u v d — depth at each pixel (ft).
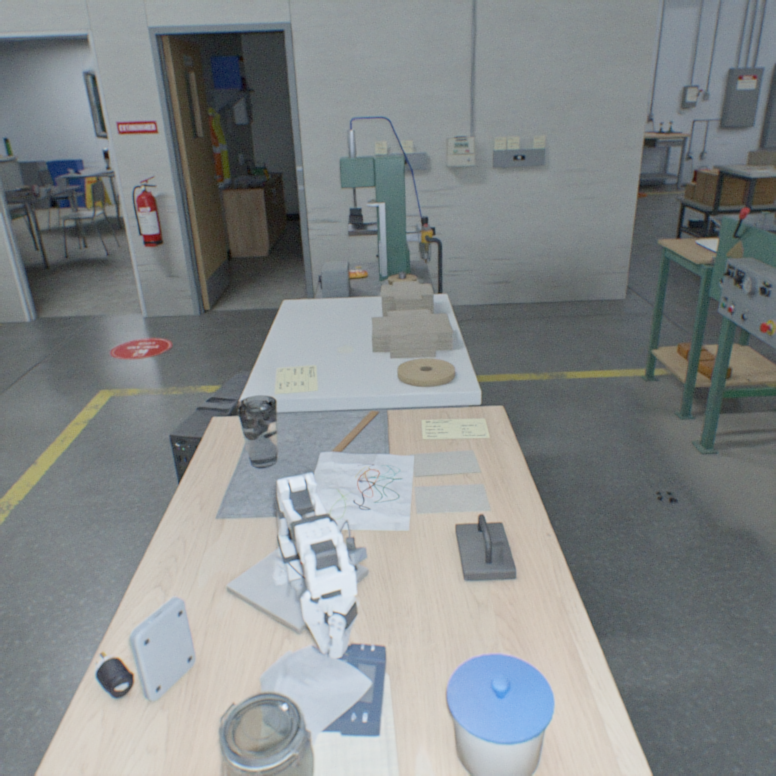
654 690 6.480
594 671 3.082
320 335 7.855
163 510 9.585
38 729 6.307
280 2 15.081
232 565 3.862
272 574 3.720
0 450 11.406
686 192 23.276
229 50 25.497
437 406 6.491
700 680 6.570
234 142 25.751
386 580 3.701
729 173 20.200
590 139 16.433
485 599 3.538
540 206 17.076
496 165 16.538
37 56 34.764
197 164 17.747
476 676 2.699
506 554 3.770
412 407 6.489
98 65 15.535
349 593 2.766
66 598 7.956
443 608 3.487
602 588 7.809
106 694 3.054
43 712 6.481
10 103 35.656
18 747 6.138
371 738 2.792
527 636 3.291
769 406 11.968
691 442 10.847
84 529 9.224
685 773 5.695
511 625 3.361
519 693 2.616
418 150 16.452
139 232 16.746
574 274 17.832
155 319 17.870
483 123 16.228
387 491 4.490
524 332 15.971
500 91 15.942
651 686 6.524
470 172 16.694
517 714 2.529
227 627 3.414
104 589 8.080
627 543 8.554
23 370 14.782
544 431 11.386
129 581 8.199
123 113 15.961
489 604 3.503
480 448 5.015
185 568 3.852
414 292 8.425
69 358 15.376
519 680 2.673
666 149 37.350
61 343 16.348
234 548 4.007
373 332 7.282
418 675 3.094
